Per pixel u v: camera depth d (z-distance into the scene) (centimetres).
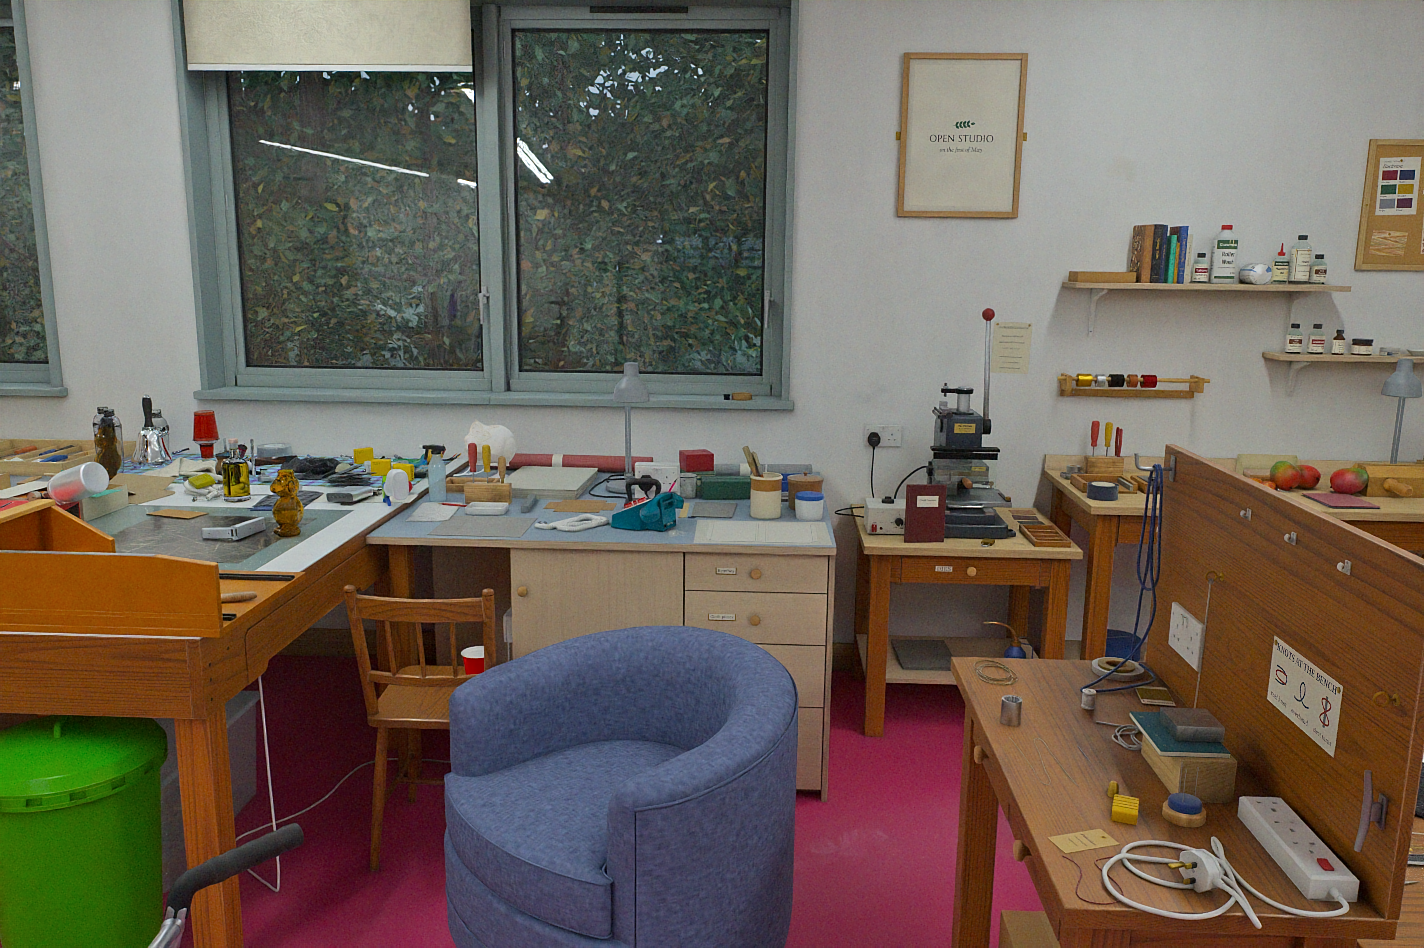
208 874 149.3
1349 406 435.6
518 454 445.3
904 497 451.2
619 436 452.0
